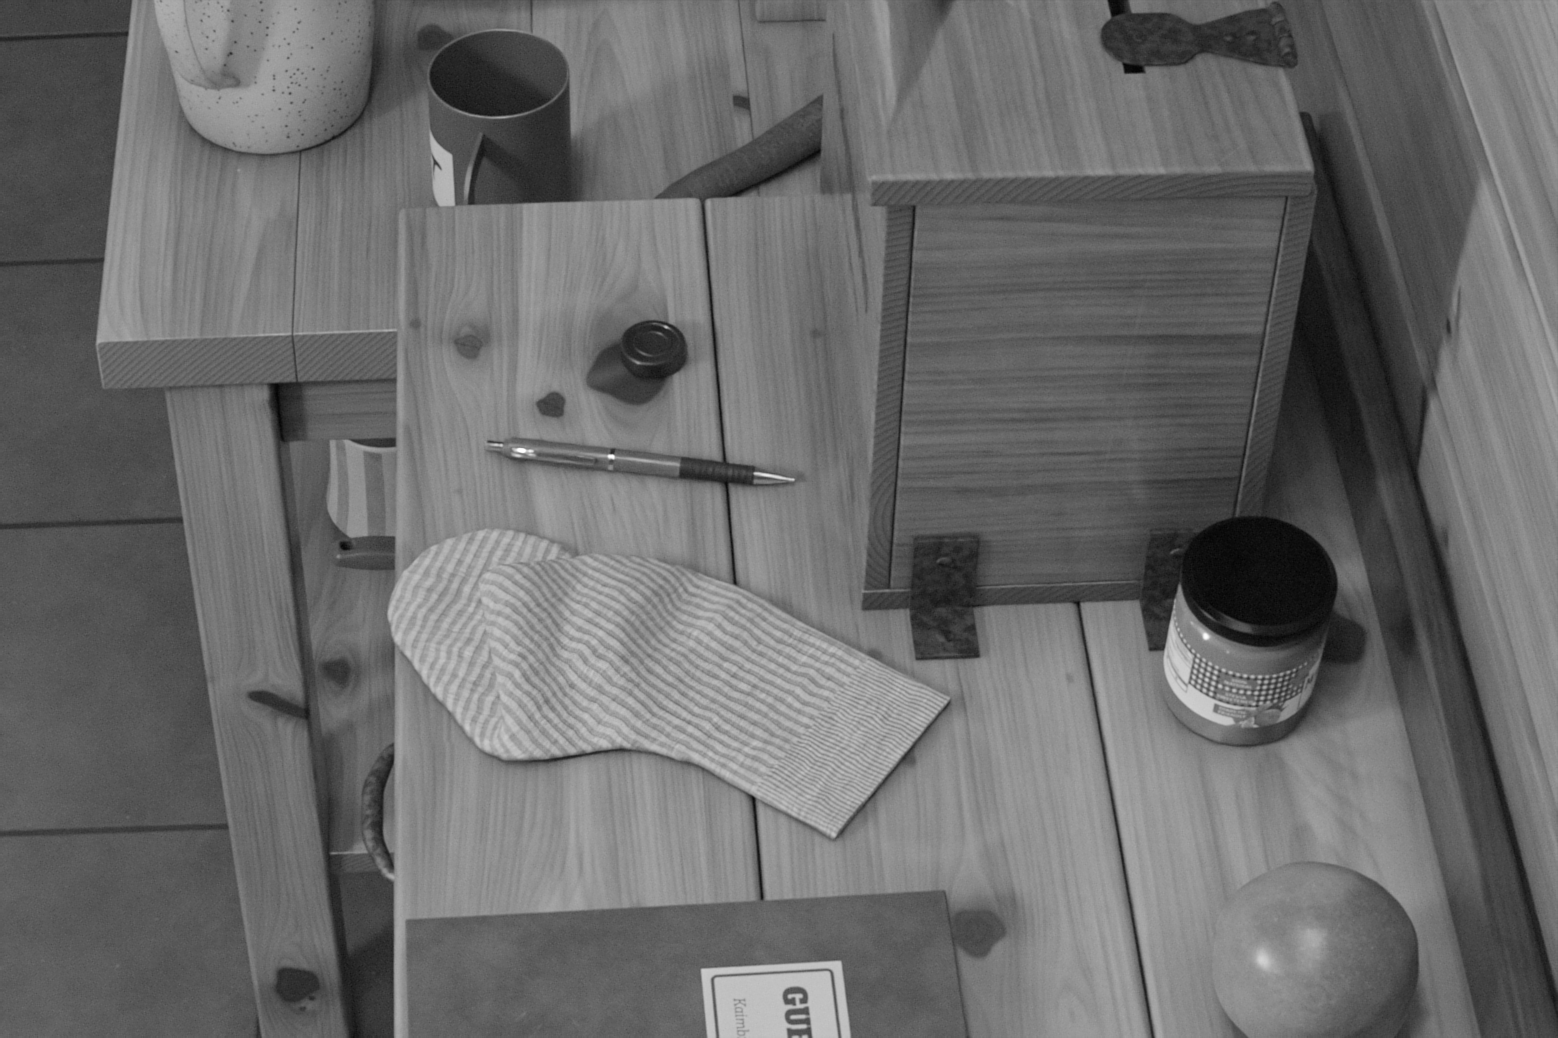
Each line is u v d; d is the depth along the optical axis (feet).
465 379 5.260
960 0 4.592
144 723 8.458
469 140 5.881
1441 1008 4.480
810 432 5.197
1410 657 4.756
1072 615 4.951
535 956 4.431
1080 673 4.874
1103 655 4.899
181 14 5.894
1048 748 4.777
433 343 5.314
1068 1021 4.457
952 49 4.518
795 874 4.616
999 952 4.532
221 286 6.074
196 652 8.624
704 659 4.850
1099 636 4.924
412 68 6.506
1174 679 4.765
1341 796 4.728
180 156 6.318
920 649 4.886
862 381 4.788
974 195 4.366
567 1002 4.381
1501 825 4.484
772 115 6.429
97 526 8.918
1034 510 4.820
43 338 9.406
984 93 4.456
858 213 4.756
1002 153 4.373
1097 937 4.552
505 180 5.936
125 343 5.979
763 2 6.585
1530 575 4.384
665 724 4.765
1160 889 4.610
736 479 5.098
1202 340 4.604
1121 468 4.772
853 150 4.796
